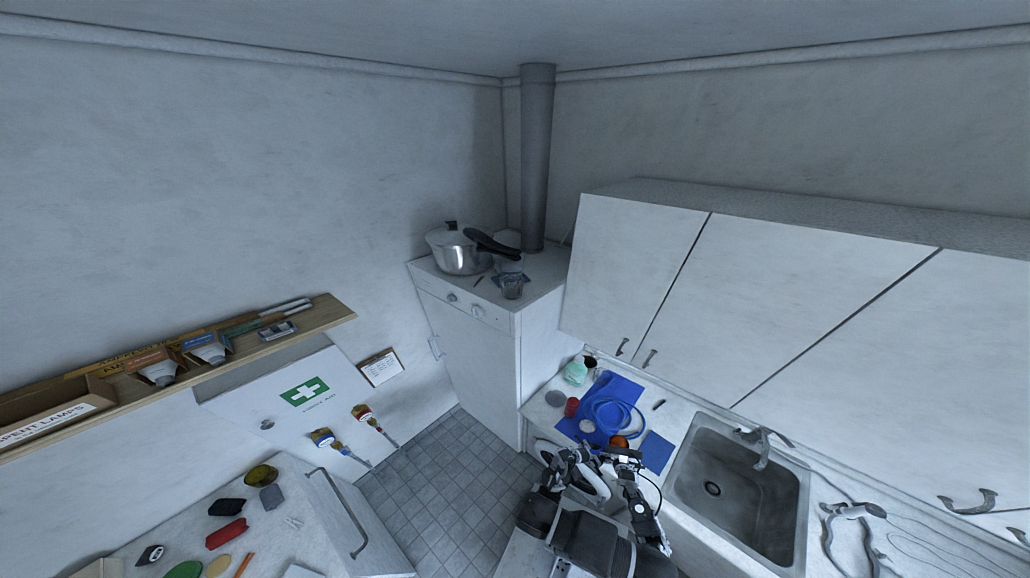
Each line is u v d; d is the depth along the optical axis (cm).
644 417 130.8
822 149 66.3
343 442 142.5
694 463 132.2
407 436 184.5
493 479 175.6
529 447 177.8
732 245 59.7
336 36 52.0
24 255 52.7
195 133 60.1
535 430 150.1
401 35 51.3
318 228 86.0
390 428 166.1
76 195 53.5
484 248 95.5
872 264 48.2
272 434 93.5
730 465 130.1
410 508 162.4
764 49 60.7
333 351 94.6
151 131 56.0
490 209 135.5
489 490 170.4
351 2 37.0
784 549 93.7
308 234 84.9
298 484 106.4
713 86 71.5
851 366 59.0
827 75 59.9
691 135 80.0
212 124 61.1
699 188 79.4
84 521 80.2
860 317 53.3
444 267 102.1
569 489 171.0
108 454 76.5
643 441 120.4
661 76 76.6
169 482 91.5
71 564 83.1
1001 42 46.0
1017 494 54.1
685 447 118.6
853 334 55.6
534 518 76.0
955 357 48.5
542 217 109.8
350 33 50.2
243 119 64.0
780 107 66.6
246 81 61.6
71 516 77.4
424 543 149.0
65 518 76.7
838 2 36.6
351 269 100.1
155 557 87.3
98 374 64.5
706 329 75.0
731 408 85.4
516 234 141.7
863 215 56.9
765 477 120.8
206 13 40.9
